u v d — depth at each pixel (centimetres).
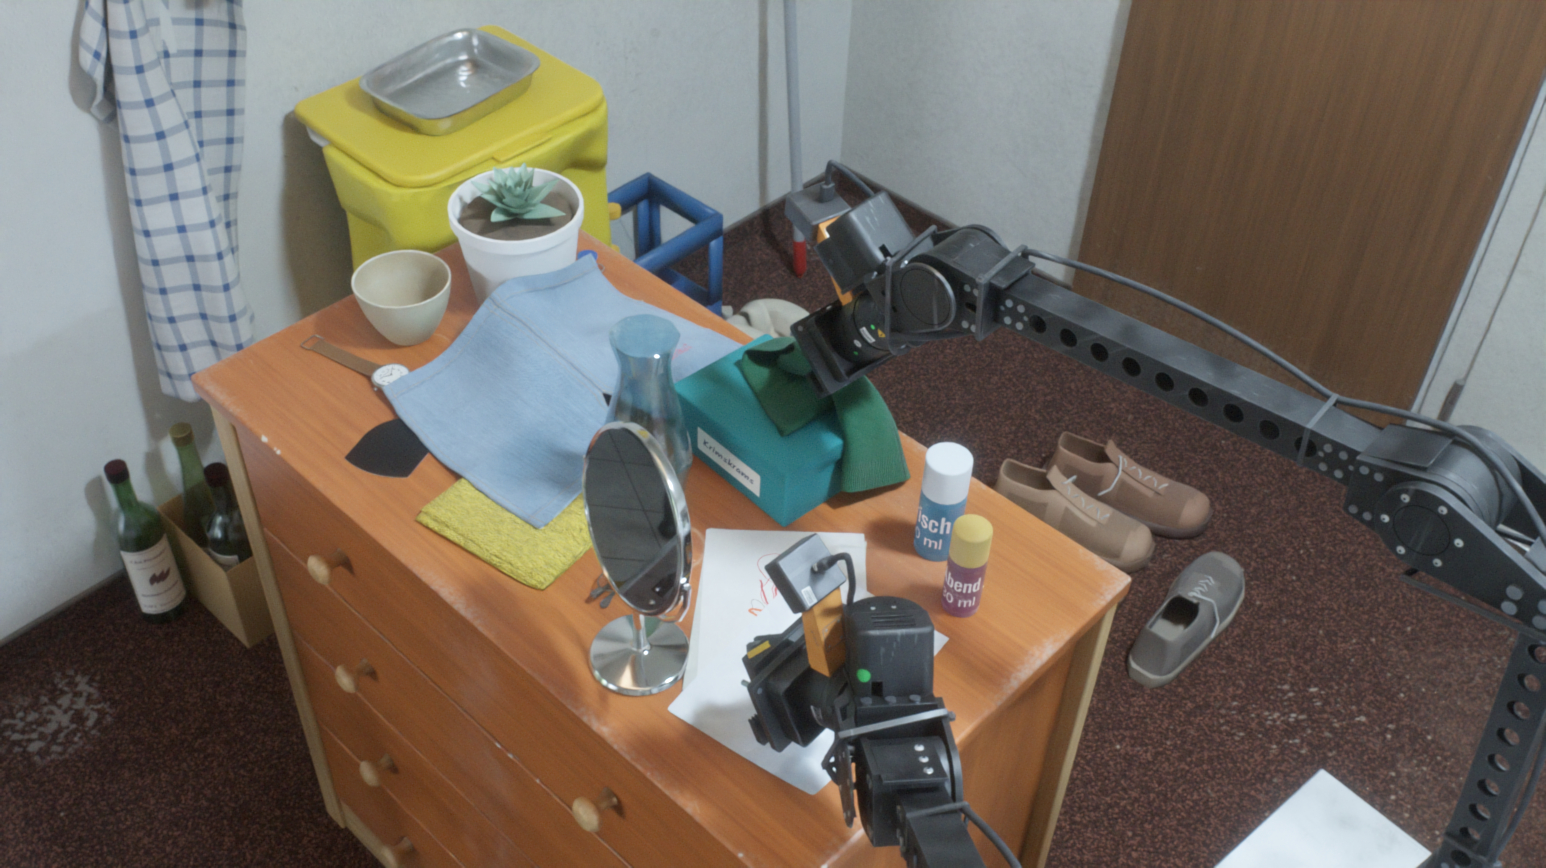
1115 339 109.5
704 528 142.4
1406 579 98.2
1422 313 240.3
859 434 141.5
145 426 223.7
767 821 119.4
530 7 238.8
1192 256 266.6
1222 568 241.3
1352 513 100.1
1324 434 100.7
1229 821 213.9
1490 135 218.4
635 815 131.5
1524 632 93.2
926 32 290.2
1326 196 242.3
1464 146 222.0
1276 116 241.7
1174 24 246.7
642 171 278.3
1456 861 111.0
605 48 255.6
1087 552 141.9
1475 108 218.0
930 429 272.0
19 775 212.2
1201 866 208.4
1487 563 93.4
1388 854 138.1
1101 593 138.2
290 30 208.6
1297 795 142.6
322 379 156.2
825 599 109.3
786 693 115.3
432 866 185.9
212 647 230.5
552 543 139.4
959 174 301.9
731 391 146.0
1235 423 105.4
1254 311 263.0
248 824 208.2
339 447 148.9
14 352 201.2
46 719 219.5
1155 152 261.4
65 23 183.9
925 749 100.7
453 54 220.8
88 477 220.5
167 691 224.1
